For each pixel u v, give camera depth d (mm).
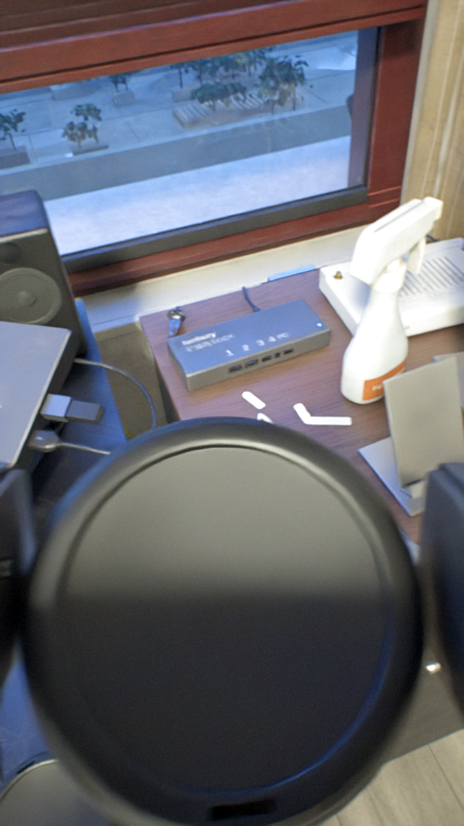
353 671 83
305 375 656
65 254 899
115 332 888
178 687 82
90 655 84
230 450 97
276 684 82
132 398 1011
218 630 85
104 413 577
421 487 500
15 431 466
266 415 616
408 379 486
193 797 75
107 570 89
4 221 551
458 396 508
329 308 741
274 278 801
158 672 83
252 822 74
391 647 83
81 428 565
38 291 574
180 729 80
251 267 971
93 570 89
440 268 725
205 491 94
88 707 81
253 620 86
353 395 610
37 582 86
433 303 676
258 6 701
